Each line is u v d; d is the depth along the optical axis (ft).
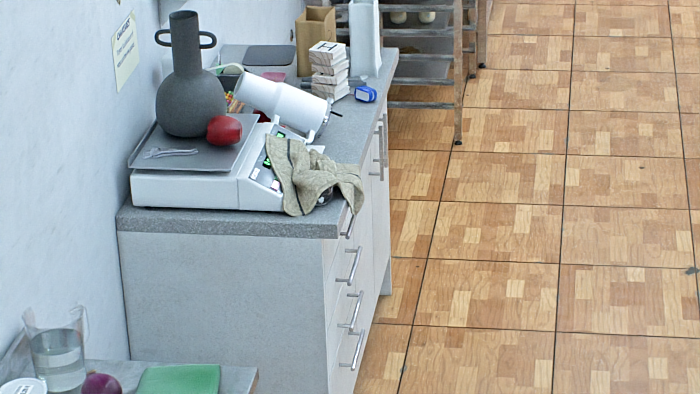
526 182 19.163
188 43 12.447
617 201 18.598
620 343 15.692
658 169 19.366
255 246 12.254
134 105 12.780
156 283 12.543
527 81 22.168
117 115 12.325
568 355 15.522
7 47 9.939
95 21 11.693
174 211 12.367
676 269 17.037
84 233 11.610
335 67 14.183
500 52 23.253
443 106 20.236
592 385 15.017
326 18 14.787
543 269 17.144
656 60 22.729
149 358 12.873
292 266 12.283
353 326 13.046
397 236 17.982
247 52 15.527
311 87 14.317
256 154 12.554
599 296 16.564
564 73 22.396
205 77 12.612
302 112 13.339
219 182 12.183
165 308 12.635
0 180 9.900
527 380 15.137
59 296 11.102
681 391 14.868
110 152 12.177
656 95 21.530
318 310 12.424
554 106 21.305
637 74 22.259
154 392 9.718
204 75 12.629
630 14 24.570
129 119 12.653
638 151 19.872
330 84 14.258
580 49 23.248
